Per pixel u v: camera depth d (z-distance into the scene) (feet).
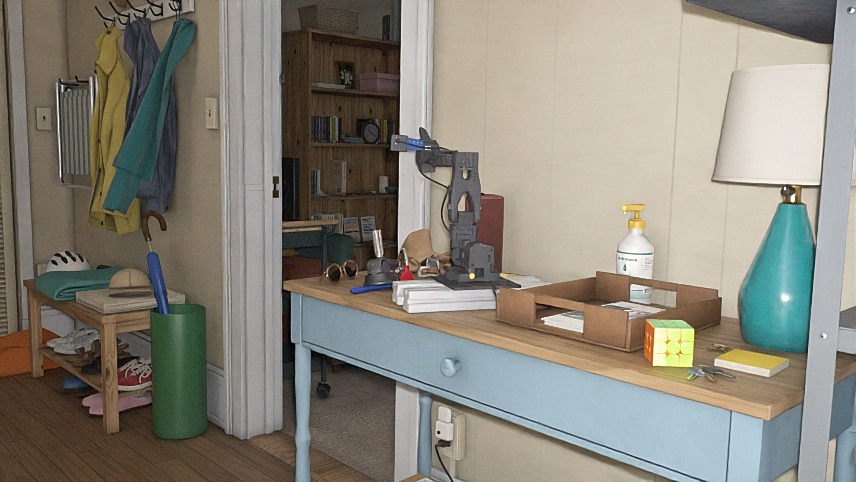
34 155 12.765
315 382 11.531
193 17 9.515
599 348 3.759
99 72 10.573
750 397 3.043
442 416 6.379
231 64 8.777
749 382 3.246
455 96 6.246
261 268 9.097
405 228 6.725
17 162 12.546
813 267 3.738
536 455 5.868
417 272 5.784
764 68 3.594
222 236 9.118
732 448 3.110
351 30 15.895
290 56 15.597
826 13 3.114
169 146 10.152
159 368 9.086
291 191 10.099
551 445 5.752
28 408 10.157
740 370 3.417
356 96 16.993
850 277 4.138
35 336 11.427
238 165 8.818
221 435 9.342
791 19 3.264
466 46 6.117
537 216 5.701
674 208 4.874
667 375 3.323
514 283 4.701
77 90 12.247
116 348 9.269
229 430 9.374
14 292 12.857
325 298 5.105
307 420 5.579
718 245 4.675
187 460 8.581
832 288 2.903
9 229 12.706
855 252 4.111
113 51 10.539
